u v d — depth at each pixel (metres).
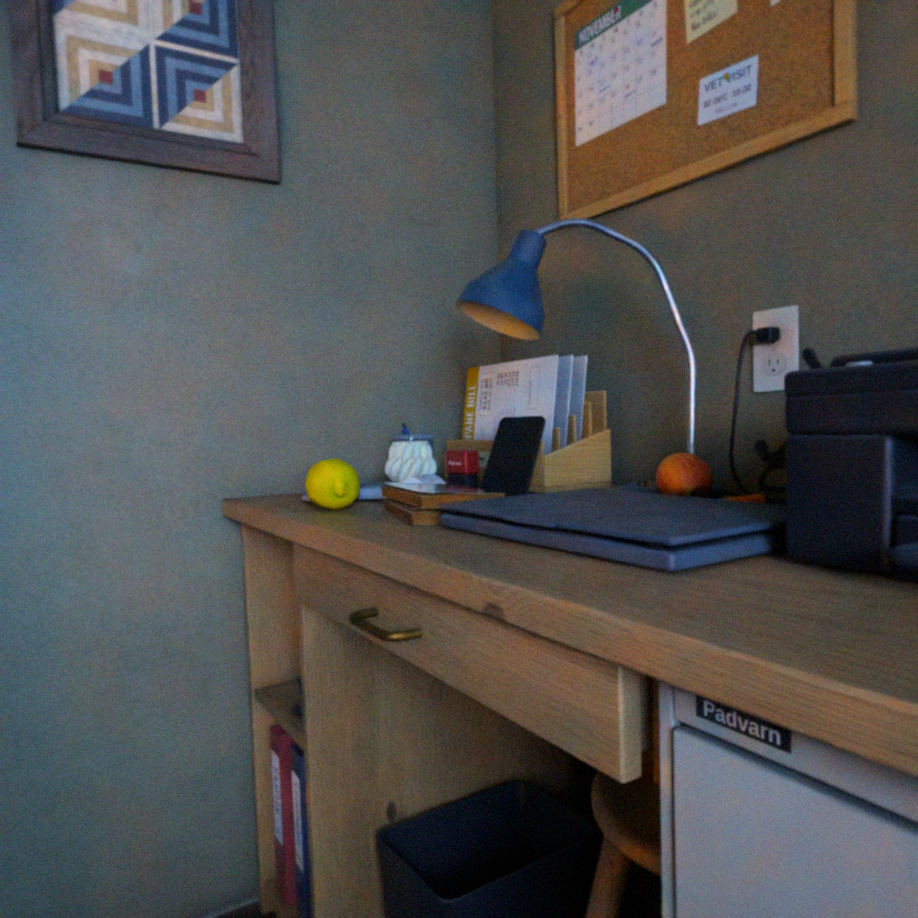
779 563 0.572
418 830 1.081
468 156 1.519
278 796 1.229
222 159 1.235
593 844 1.019
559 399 1.235
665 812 0.443
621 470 1.284
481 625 0.589
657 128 1.159
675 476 0.916
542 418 1.127
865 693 0.308
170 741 1.245
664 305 1.179
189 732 1.261
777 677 0.342
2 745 1.116
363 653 1.068
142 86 1.184
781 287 1.000
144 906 1.231
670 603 0.461
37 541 1.132
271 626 1.287
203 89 1.233
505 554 0.648
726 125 1.050
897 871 0.321
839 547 0.527
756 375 1.035
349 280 1.389
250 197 1.286
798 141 0.962
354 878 1.072
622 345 1.265
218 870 1.295
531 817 1.163
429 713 1.131
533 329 1.020
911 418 0.479
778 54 0.974
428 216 1.474
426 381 1.484
